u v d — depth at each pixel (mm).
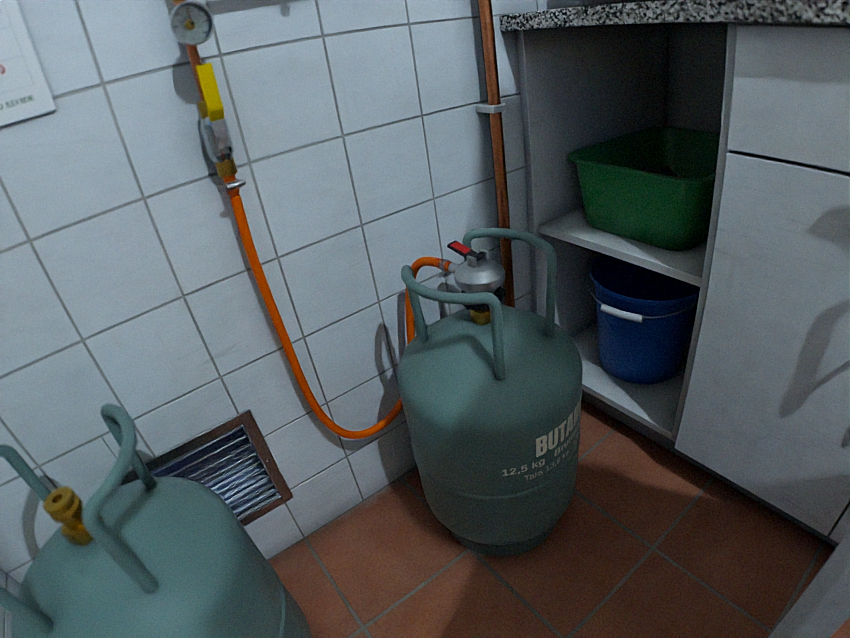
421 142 798
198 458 881
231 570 491
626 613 740
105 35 469
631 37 1006
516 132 921
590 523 907
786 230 586
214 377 714
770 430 722
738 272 670
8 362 518
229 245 661
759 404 723
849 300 549
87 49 463
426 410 683
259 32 577
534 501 749
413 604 809
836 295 561
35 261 505
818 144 508
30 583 430
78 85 471
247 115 610
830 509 673
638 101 1103
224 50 559
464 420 654
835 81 463
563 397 674
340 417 902
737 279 676
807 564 742
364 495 1021
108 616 400
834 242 539
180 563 461
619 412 1119
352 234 781
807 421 660
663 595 755
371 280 837
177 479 593
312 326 795
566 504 829
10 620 533
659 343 993
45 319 533
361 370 894
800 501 717
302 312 774
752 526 832
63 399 577
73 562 419
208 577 466
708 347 767
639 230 885
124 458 407
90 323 572
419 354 744
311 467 900
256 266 656
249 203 657
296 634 615
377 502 1018
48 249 511
